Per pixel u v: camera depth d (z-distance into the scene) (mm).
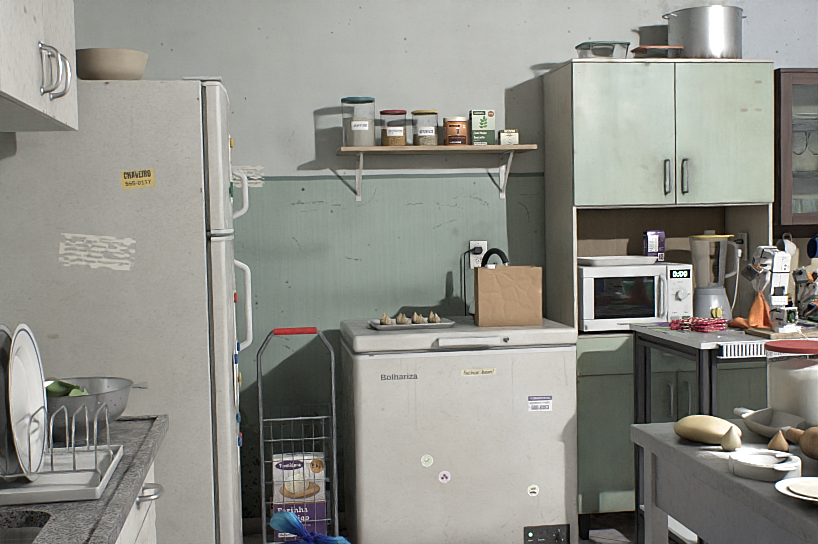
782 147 4033
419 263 4153
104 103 2652
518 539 3549
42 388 1726
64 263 2656
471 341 3450
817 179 4381
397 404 3461
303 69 4044
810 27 4362
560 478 3562
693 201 3887
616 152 3831
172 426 2719
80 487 1557
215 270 2717
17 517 1443
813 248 4316
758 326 3315
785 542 1504
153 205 2684
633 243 4273
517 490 3540
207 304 2720
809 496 1442
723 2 4297
